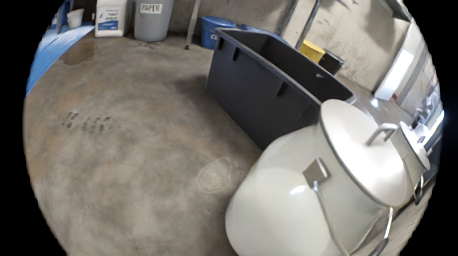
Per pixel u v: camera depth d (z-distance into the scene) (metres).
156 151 0.579
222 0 1.315
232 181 0.588
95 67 0.792
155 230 0.399
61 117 0.507
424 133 3.038
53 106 0.518
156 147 0.590
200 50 1.263
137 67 0.894
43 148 0.384
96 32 1.026
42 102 0.497
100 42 1.013
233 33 0.775
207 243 0.418
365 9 1.399
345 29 1.618
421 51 2.238
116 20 1.019
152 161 0.547
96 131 0.541
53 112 0.500
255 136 0.721
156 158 0.560
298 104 0.534
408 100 2.879
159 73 0.907
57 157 0.401
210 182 0.562
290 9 1.400
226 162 0.637
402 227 0.314
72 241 0.257
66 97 0.582
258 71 0.615
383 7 1.330
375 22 1.519
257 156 0.698
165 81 0.870
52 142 0.422
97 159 0.473
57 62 0.718
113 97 0.684
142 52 1.030
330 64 1.634
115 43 1.044
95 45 0.966
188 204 0.487
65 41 0.929
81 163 0.437
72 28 1.112
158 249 0.364
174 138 0.642
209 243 0.420
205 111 0.796
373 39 1.713
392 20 1.454
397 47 1.797
